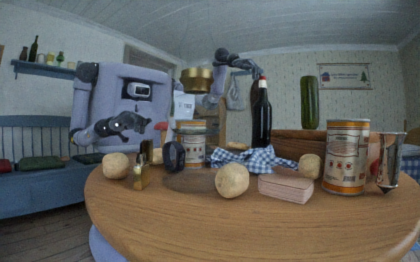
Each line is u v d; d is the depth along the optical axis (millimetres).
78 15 1501
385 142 164
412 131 1336
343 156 198
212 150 621
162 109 929
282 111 2601
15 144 1107
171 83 948
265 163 362
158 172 345
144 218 161
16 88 1097
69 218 1149
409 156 1162
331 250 96
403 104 1567
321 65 2255
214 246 122
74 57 1628
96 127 553
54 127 1487
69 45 1549
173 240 128
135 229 139
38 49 1242
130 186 252
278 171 261
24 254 567
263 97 647
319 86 2288
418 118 1241
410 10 797
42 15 1188
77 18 1534
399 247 67
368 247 84
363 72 1908
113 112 750
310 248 105
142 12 1685
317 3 1317
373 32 1467
